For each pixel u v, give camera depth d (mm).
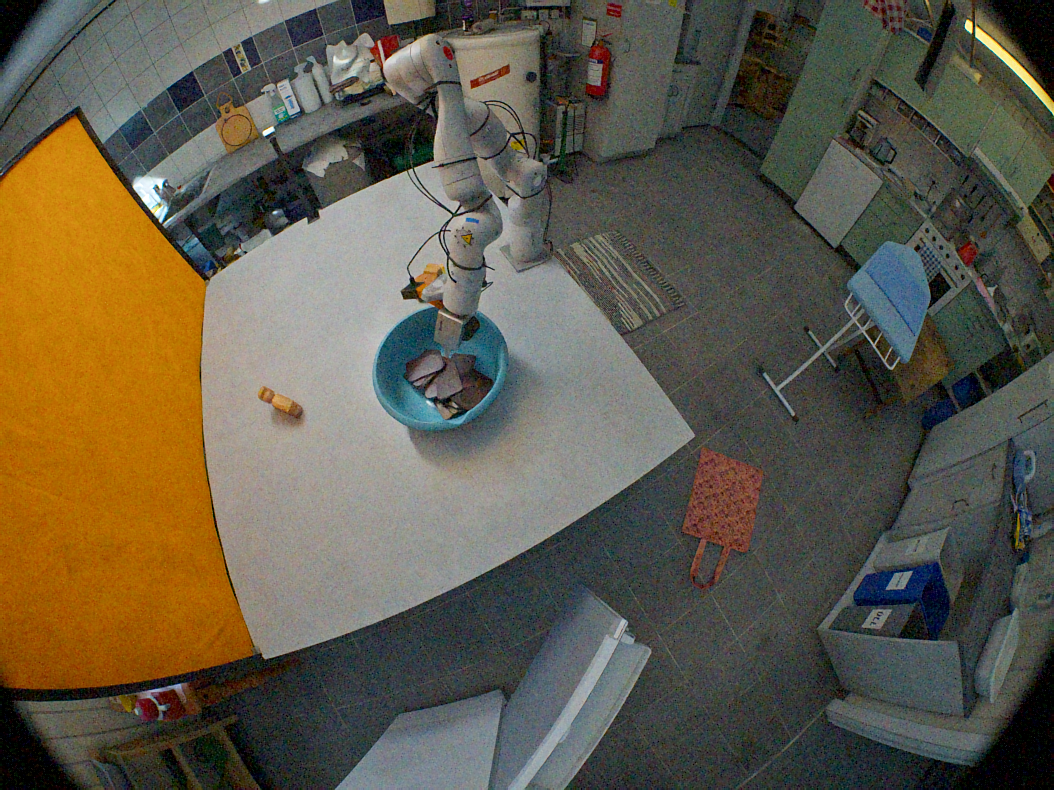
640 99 2013
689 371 1669
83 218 384
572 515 723
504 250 1056
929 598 630
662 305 1843
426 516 728
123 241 582
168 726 485
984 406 784
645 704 986
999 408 628
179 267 923
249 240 1762
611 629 552
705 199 2336
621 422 813
